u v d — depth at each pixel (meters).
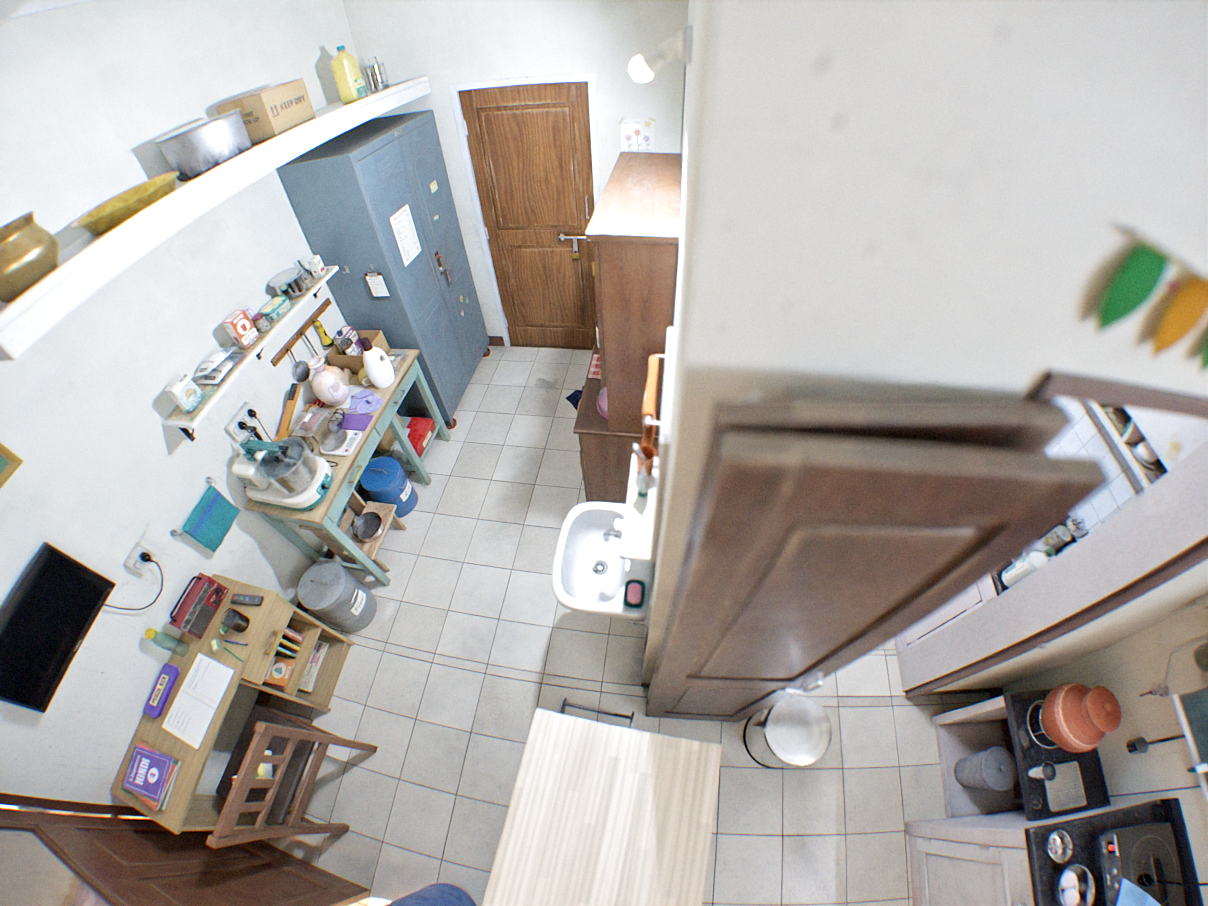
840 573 0.571
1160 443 0.870
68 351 1.008
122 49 0.918
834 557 0.535
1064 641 1.207
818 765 1.777
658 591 1.042
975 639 1.508
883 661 2.071
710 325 0.462
